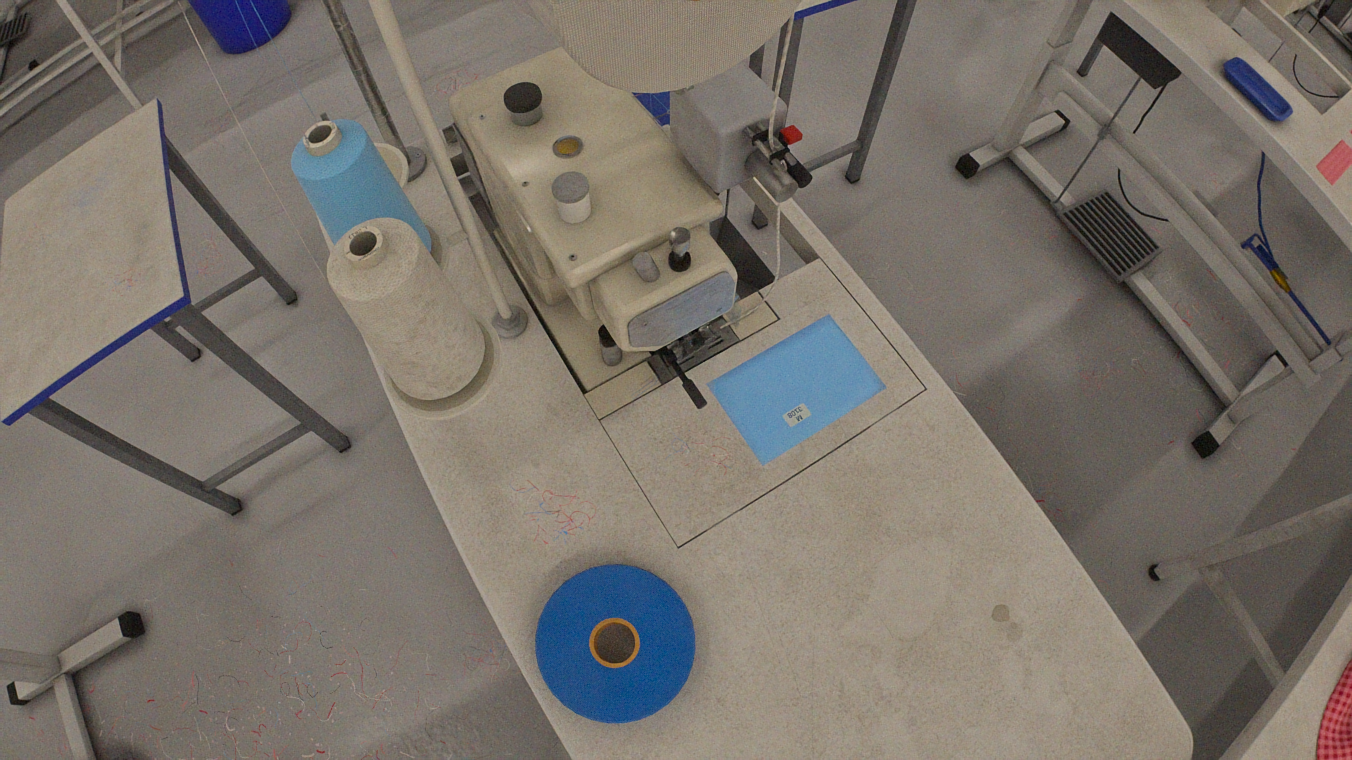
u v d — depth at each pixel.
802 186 0.571
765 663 0.625
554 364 0.753
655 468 0.705
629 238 0.592
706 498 0.693
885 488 0.699
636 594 0.623
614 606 0.618
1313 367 1.211
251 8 1.977
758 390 0.742
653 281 0.590
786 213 0.844
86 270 0.881
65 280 0.874
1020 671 0.618
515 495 0.691
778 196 0.559
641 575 0.631
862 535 0.678
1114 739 0.583
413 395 0.511
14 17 2.417
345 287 0.394
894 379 0.751
